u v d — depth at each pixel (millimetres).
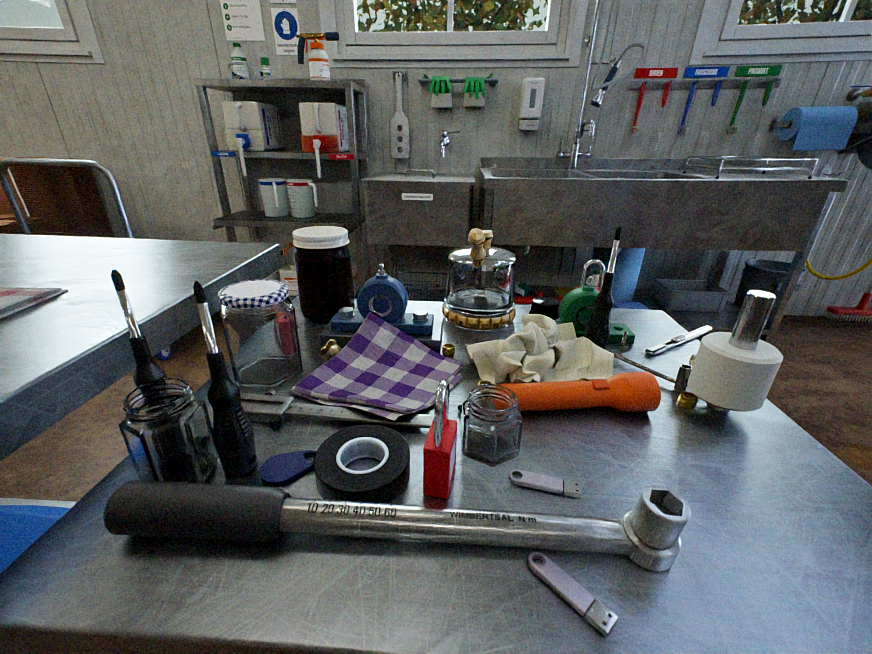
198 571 250
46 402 304
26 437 291
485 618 227
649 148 2282
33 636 226
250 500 258
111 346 356
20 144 2550
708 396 383
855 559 264
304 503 264
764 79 2109
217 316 2622
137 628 222
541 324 486
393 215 2020
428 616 227
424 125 2320
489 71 2188
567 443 356
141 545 266
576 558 259
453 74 2206
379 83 2251
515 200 1863
